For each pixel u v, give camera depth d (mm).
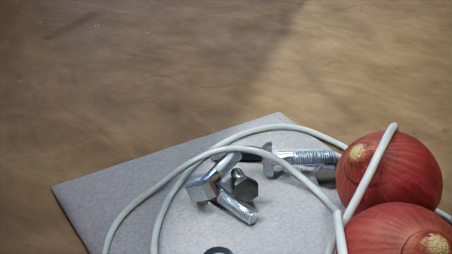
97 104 589
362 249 301
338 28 764
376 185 362
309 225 412
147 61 678
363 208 373
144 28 769
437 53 692
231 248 392
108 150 516
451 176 478
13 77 644
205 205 432
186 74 648
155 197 442
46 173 486
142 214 424
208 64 670
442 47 707
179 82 631
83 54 697
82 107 584
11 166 495
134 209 430
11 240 415
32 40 736
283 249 392
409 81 629
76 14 817
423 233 288
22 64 674
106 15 812
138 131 543
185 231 407
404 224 296
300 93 607
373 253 295
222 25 776
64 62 678
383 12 815
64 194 455
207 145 510
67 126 552
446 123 552
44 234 421
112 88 619
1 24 785
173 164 483
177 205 432
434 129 542
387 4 843
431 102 588
